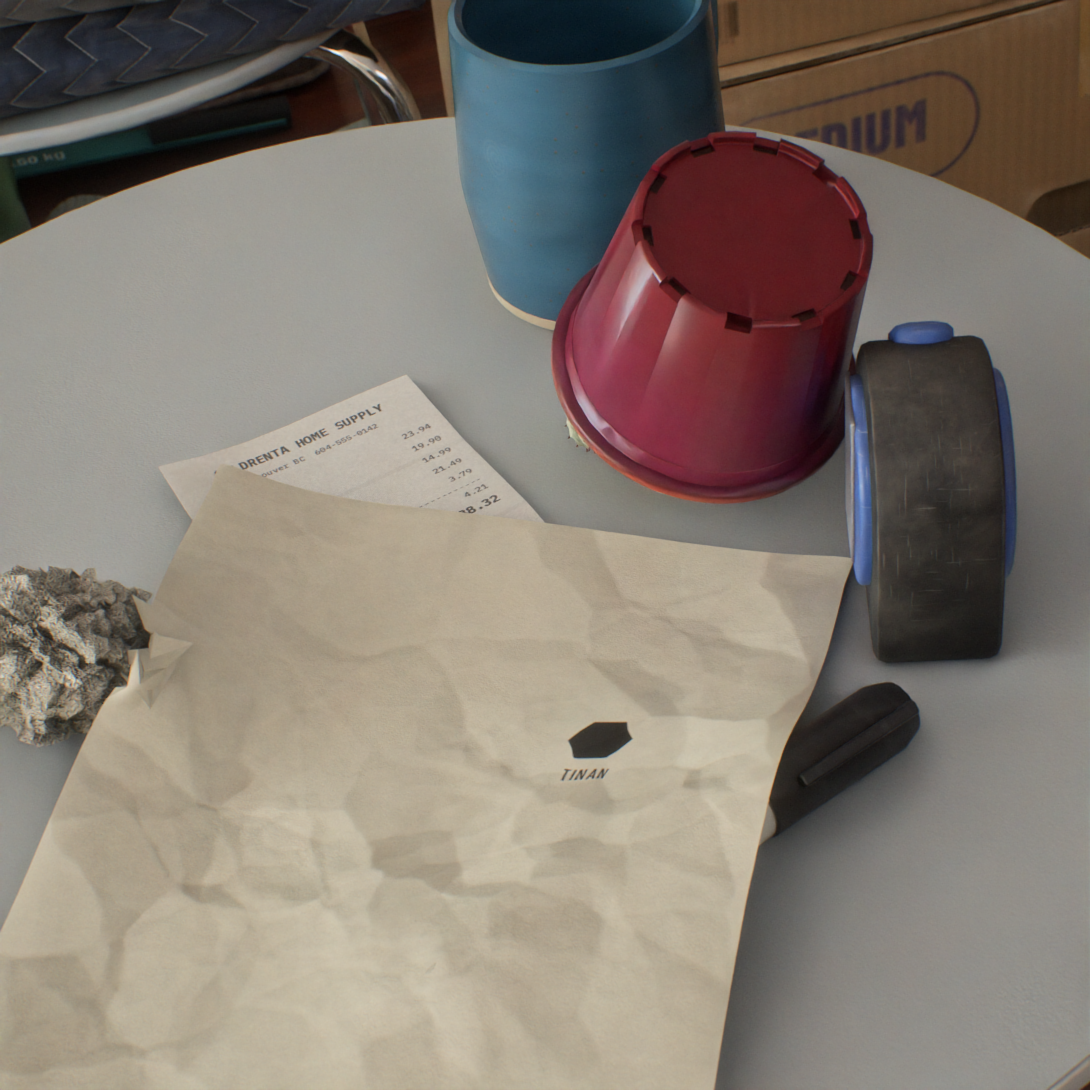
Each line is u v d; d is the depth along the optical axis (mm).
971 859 545
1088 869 540
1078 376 676
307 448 681
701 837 531
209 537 630
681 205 590
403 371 708
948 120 1164
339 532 643
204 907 554
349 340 723
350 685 604
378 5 1101
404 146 806
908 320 704
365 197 783
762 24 1109
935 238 735
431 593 626
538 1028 502
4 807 586
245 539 635
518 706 594
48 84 1061
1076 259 720
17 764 597
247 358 721
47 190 1894
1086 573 614
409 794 574
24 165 1865
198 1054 520
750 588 620
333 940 536
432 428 683
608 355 607
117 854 565
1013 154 1189
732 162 600
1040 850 545
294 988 527
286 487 654
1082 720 575
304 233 770
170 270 761
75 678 575
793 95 1126
